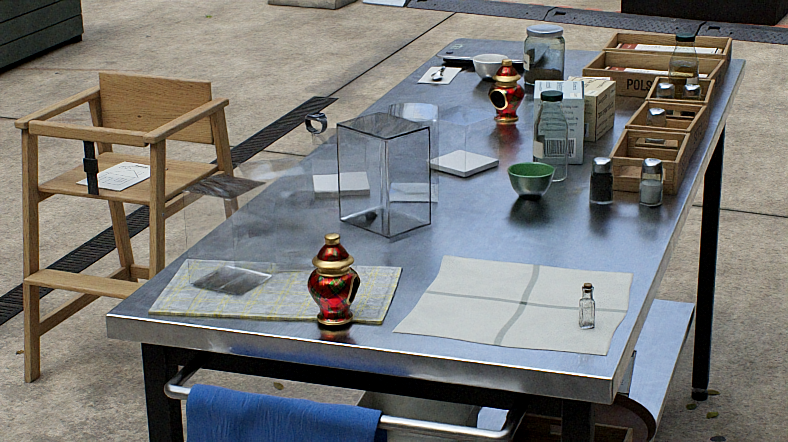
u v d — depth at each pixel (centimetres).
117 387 384.8
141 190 375.2
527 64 324.7
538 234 235.8
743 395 374.4
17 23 717.8
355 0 868.6
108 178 383.8
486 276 219.0
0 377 391.8
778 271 453.8
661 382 325.0
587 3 851.6
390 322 203.6
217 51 751.4
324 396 377.7
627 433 280.4
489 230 237.9
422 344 196.5
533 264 223.2
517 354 193.0
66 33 762.5
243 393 197.0
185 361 211.3
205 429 198.9
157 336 206.4
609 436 283.8
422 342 197.1
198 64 725.2
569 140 269.2
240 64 723.8
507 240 233.4
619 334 198.5
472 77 333.7
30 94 674.7
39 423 366.4
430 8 842.1
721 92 317.3
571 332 199.2
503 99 301.4
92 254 477.0
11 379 390.5
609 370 188.0
